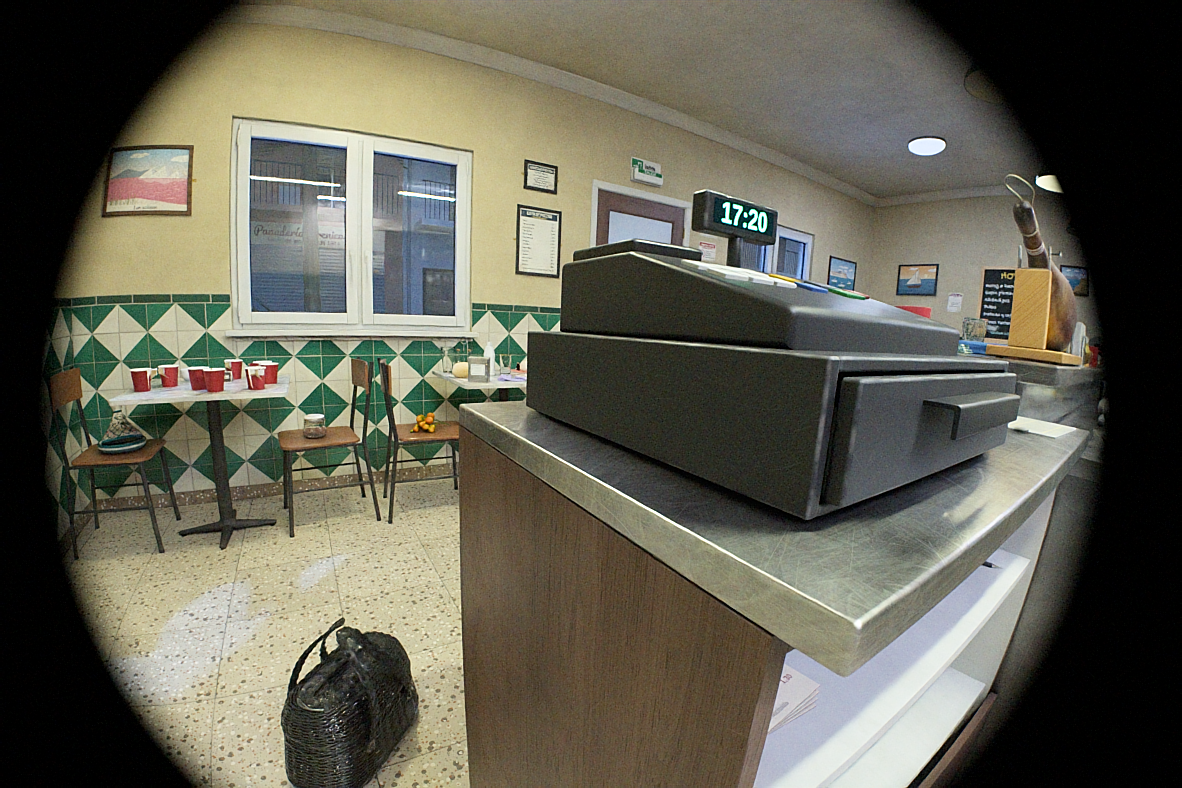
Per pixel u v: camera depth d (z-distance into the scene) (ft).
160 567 5.783
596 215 11.181
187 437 7.738
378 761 3.233
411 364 9.635
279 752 3.348
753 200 13.904
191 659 4.206
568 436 1.577
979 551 0.876
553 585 1.380
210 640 4.546
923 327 1.384
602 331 1.655
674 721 0.931
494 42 8.717
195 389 6.101
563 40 8.612
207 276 7.476
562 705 1.383
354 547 6.947
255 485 8.484
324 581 5.963
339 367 8.926
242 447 8.260
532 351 1.929
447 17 7.824
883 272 17.625
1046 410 3.023
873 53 7.840
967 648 2.664
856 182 15.746
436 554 6.903
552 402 1.803
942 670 1.594
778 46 8.199
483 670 2.058
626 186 11.507
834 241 16.464
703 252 13.194
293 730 2.909
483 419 1.830
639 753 1.045
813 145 12.945
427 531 7.643
